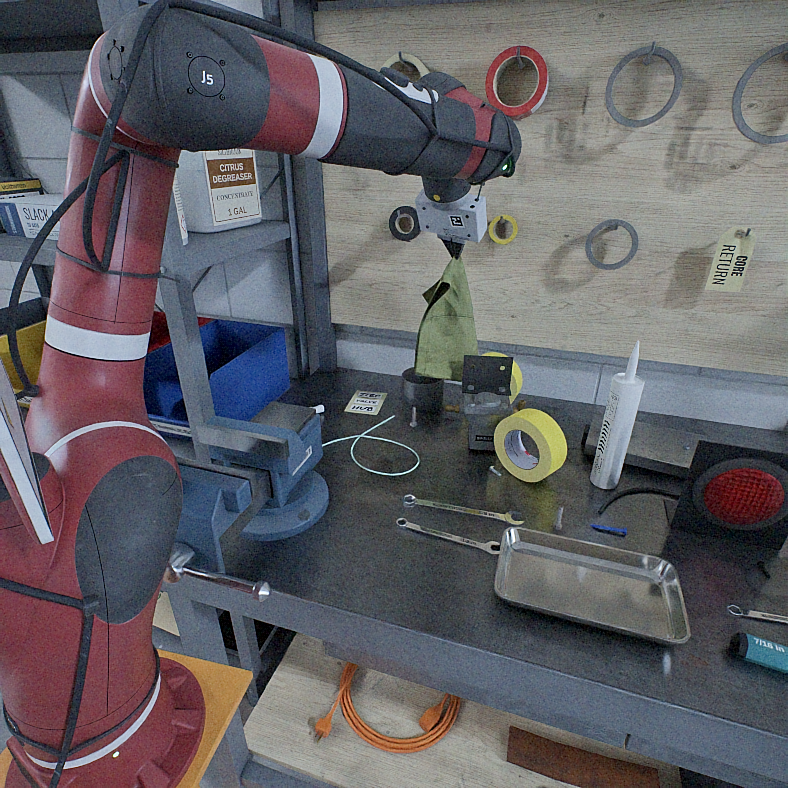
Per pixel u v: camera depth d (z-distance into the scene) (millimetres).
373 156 527
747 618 691
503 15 926
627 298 1074
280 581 741
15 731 494
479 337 1215
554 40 919
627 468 996
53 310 558
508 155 635
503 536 777
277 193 1254
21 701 469
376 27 996
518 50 879
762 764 592
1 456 310
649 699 597
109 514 452
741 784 724
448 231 911
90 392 569
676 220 984
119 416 545
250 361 1207
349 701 1281
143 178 551
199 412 1012
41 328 1358
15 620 438
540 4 903
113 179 534
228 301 1443
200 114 410
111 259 547
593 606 694
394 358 1358
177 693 649
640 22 872
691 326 1060
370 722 1251
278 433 760
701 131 912
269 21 1040
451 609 700
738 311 1021
